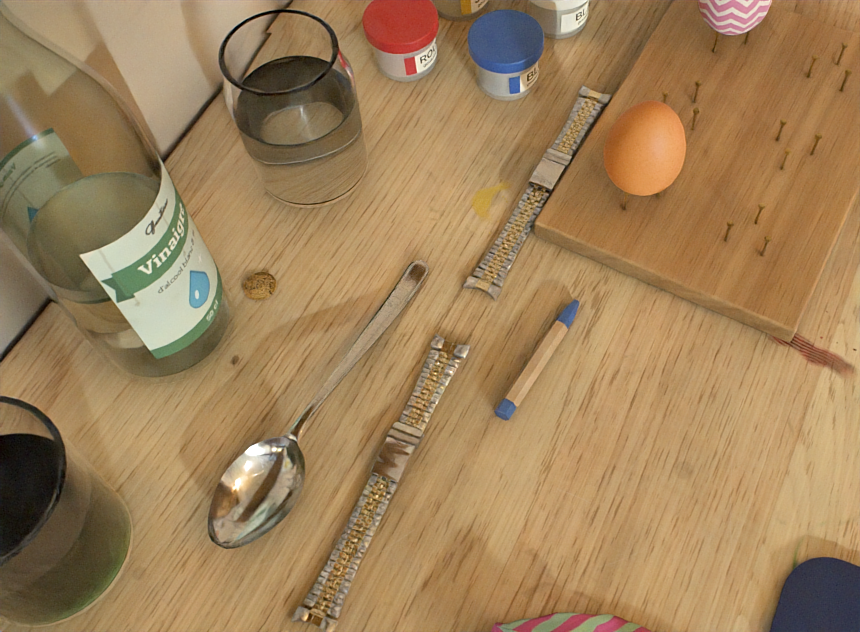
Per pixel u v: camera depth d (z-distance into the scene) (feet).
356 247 1.810
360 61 2.036
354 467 1.600
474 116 1.961
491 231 1.825
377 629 1.474
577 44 2.055
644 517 1.556
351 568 1.519
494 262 1.783
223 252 1.807
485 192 1.865
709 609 1.485
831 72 1.949
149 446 1.621
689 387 1.666
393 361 1.694
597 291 1.760
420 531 1.547
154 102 1.847
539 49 1.893
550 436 1.624
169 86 1.870
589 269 1.783
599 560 1.523
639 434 1.625
